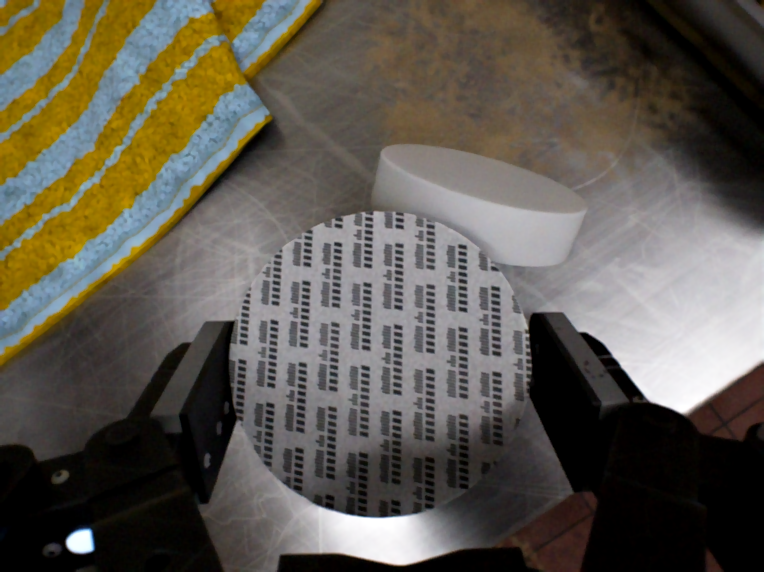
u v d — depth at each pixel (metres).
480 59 0.217
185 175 0.213
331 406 0.108
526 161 0.207
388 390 0.108
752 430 0.080
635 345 0.191
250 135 0.209
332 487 0.106
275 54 0.229
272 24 0.226
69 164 0.227
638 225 0.198
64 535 0.077
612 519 0.060
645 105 0.205
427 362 0.108
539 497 0.186
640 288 0.194
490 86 0.215
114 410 0.211
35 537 0.075
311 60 0.227
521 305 0.198
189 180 0.213
